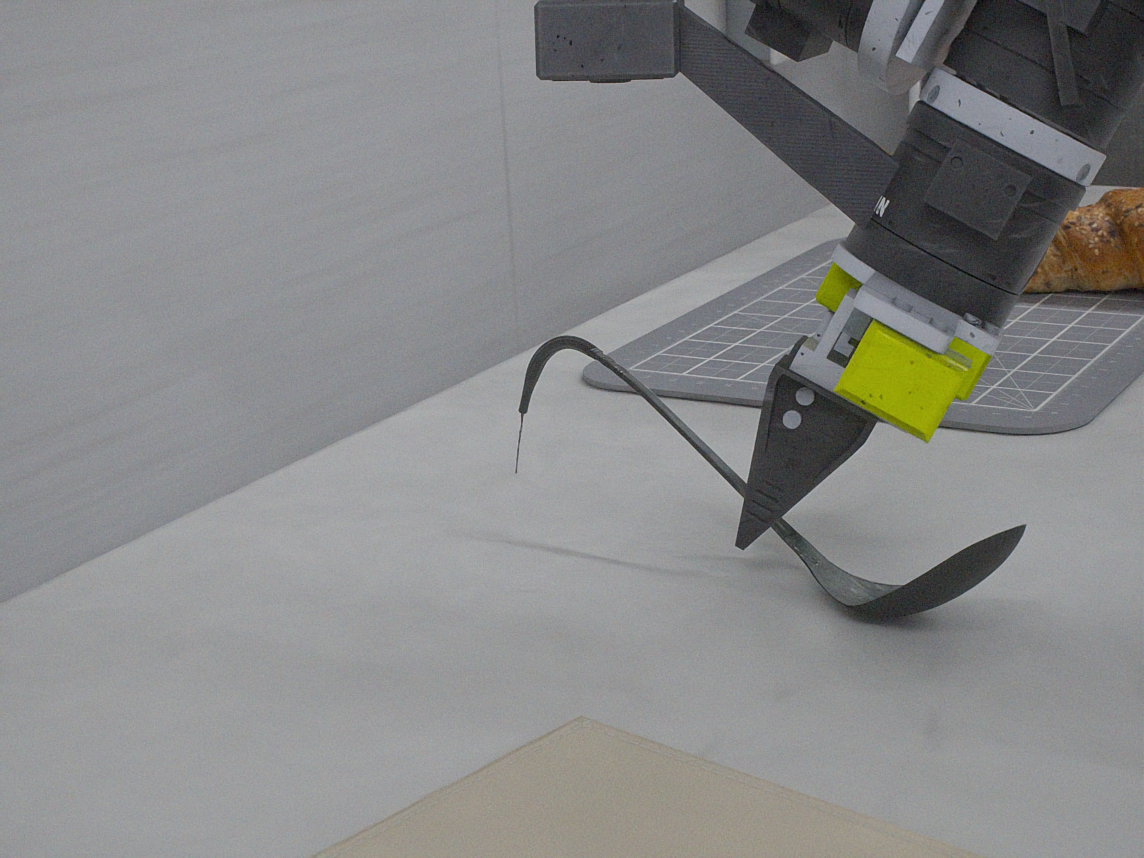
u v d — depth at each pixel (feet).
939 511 2.242
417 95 3.430
